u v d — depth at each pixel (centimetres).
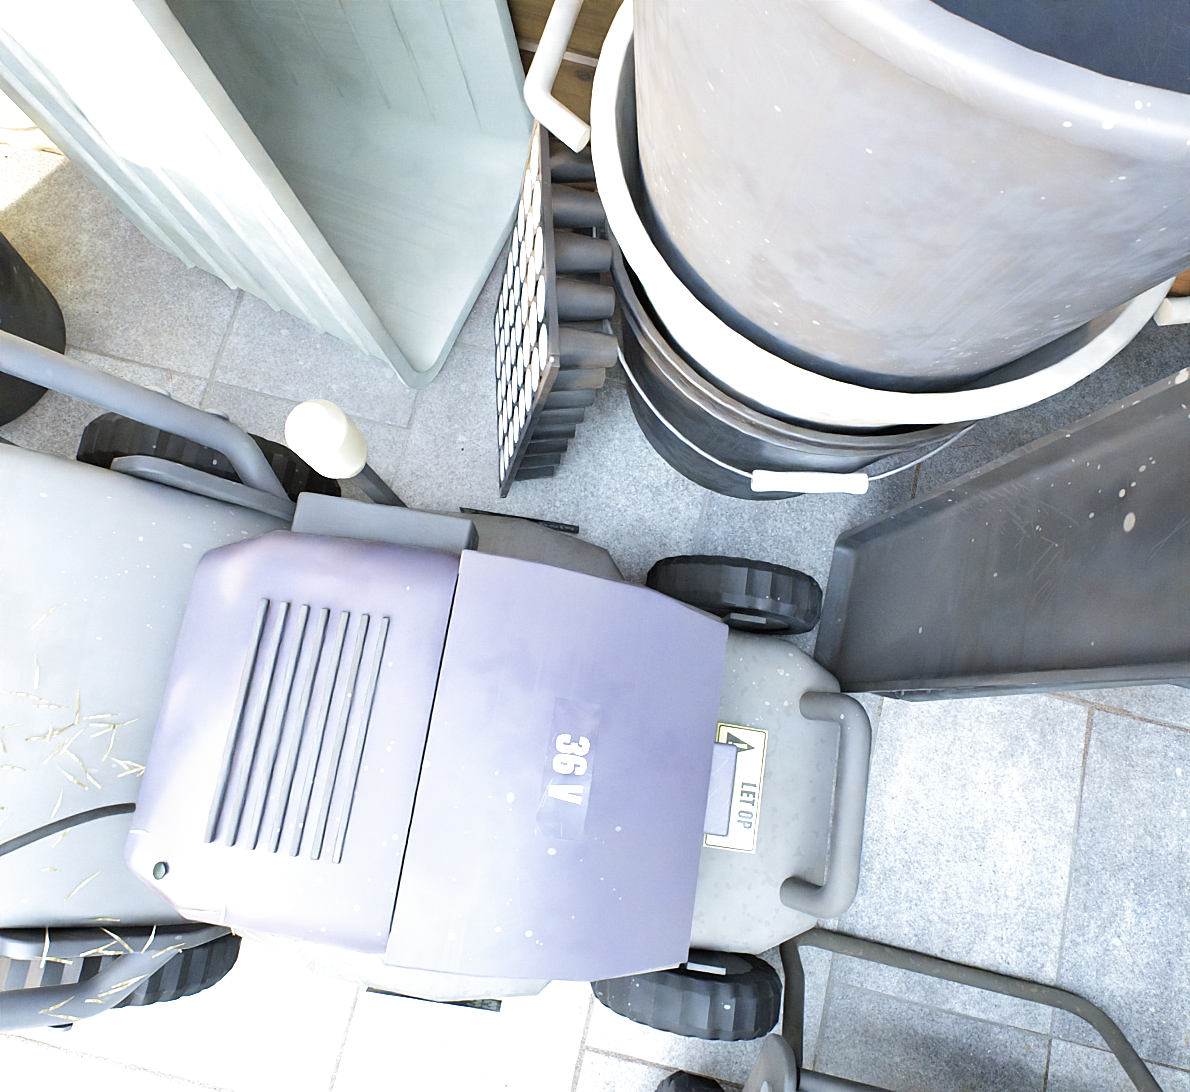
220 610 50.2
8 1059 69.6
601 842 49.2
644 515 81.2
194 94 44.8
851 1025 73.0
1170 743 79.1
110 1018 70.6
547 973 47.2
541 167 54.6
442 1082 70.8
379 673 48.6
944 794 77.3
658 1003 59.4
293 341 83.0
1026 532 54.2
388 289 81.8
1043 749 78.5
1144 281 35.7
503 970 46.5
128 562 50.6
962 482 60.2
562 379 57.6
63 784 47.9
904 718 78.5
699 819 53.6
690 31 32.0
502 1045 71.6
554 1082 71.2
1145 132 22.9
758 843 62.1
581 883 48.5
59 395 80.9
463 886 46.8
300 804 46.8
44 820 47.2
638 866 50.4
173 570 52.1
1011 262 32.7
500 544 63.7
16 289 72.4
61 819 44.7
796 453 60.6
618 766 50.2
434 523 56.2
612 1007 61.6
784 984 67.3
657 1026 59.3
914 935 74.8
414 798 47.9
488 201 83.6
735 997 59.5
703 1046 72.2
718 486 78.8
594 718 50.1
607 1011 72.4
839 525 81.8
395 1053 71.1
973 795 77.4
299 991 71.7
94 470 50.3
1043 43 55.0
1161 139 23.0
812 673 66.2
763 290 43.1
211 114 46.0
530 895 47.5
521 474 78.1
